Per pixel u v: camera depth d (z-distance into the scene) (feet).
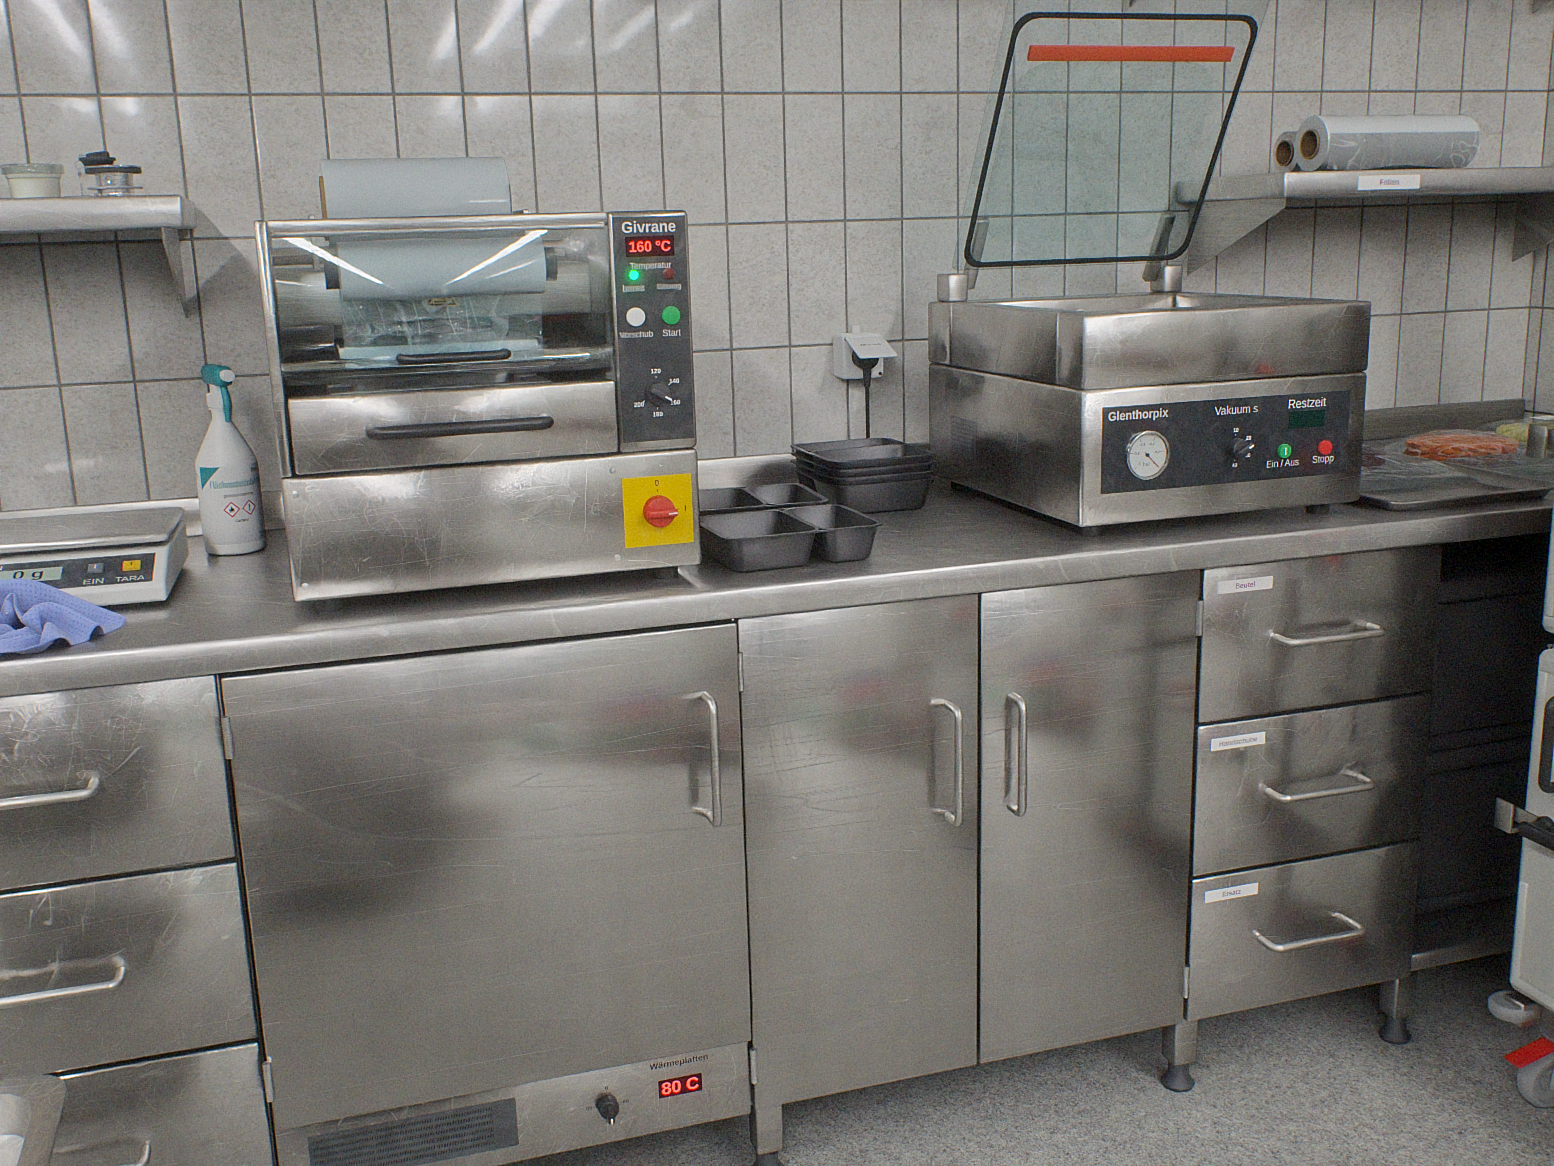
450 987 6.153
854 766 6.582
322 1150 6.222
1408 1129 7.374
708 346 8.280
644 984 6.414
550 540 6.084
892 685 6.554
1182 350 6.785
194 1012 5.937
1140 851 7.134
